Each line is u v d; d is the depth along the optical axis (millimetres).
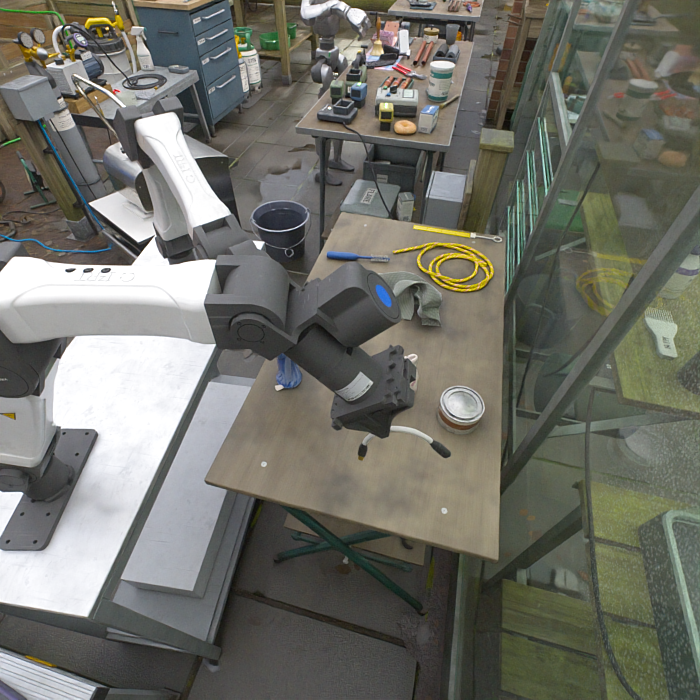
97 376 814
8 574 584
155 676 1125
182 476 1237
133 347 865
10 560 596
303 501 684
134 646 1167
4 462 533
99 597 574
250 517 1296
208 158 1991
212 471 715
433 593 1263
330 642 1181
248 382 1592
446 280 1051
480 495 695
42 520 624
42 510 633
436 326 954
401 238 1183
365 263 1104
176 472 1245
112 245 2209
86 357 845
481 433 772
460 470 724
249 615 1221
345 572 1296
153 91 2670
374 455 740
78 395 784
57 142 2286
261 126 3570
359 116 1670
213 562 1166
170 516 1160
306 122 1621
